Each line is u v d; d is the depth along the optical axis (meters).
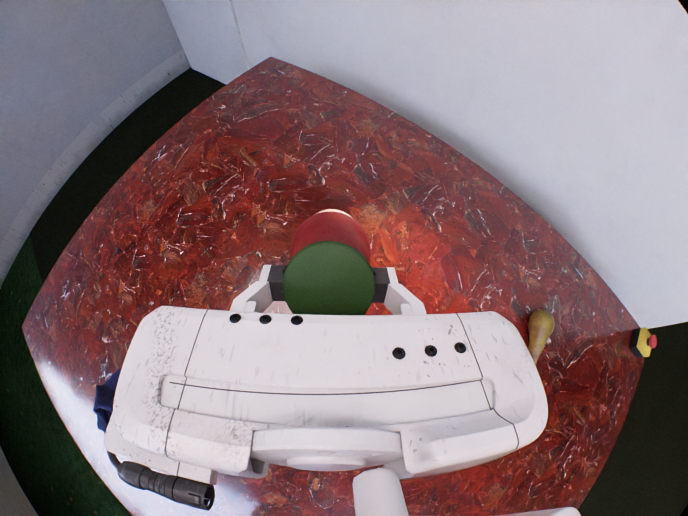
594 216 0.698
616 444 0.960
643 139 0.377
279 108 0.667
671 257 0.464
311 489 0.395
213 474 0.075
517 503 0.360
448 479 0.397
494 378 0.095
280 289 0.156
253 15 1.025
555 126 0.608
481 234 0.556
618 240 0.657
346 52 0.954
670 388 1.015
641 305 0.687
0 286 1.268
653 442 0.879
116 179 1.566
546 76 0.509
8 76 0.601
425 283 0.522
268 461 0.091
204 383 0.093
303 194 0.580
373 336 0.114
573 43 0.370
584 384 0.441
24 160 1.100
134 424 0.072
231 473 0.076
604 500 0.803
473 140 0.914
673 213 0.395
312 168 0.602
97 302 0.497
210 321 0.115
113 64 1.328
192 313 0.118
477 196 0.586
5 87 0.627
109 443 0.072
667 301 0.545
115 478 0.363
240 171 0.600
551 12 0.347
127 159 1.621
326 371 0.100
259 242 0.545
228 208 0.570
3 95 0.647
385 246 0.545
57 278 0.511
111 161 1.626
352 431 0.070
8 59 0.521
